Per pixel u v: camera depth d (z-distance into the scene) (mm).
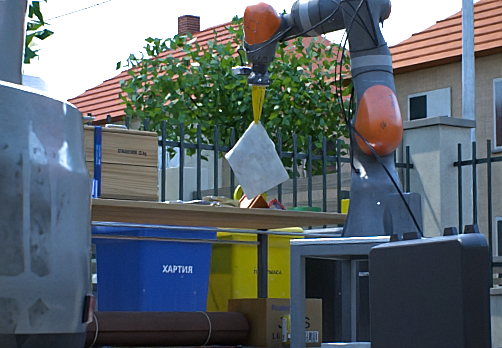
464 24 10750
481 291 2810
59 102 1210
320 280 7587
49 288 1164
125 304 6838
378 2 4520
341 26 4651
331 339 7512
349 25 4513
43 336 1164
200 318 4747
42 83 1414
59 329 1188
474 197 8620
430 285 2929
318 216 4758
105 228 6961
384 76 4502
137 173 4555
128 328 4547
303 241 4424
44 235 1167
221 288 7248
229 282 7191
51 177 1182
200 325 4729
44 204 1170
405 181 8973
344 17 4523
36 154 1166
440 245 2894
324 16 4616
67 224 1206
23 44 1269
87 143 4451
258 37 4734
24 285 1132
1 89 1134
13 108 1144
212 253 7320
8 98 1140
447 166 8771
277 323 4851
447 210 8739
